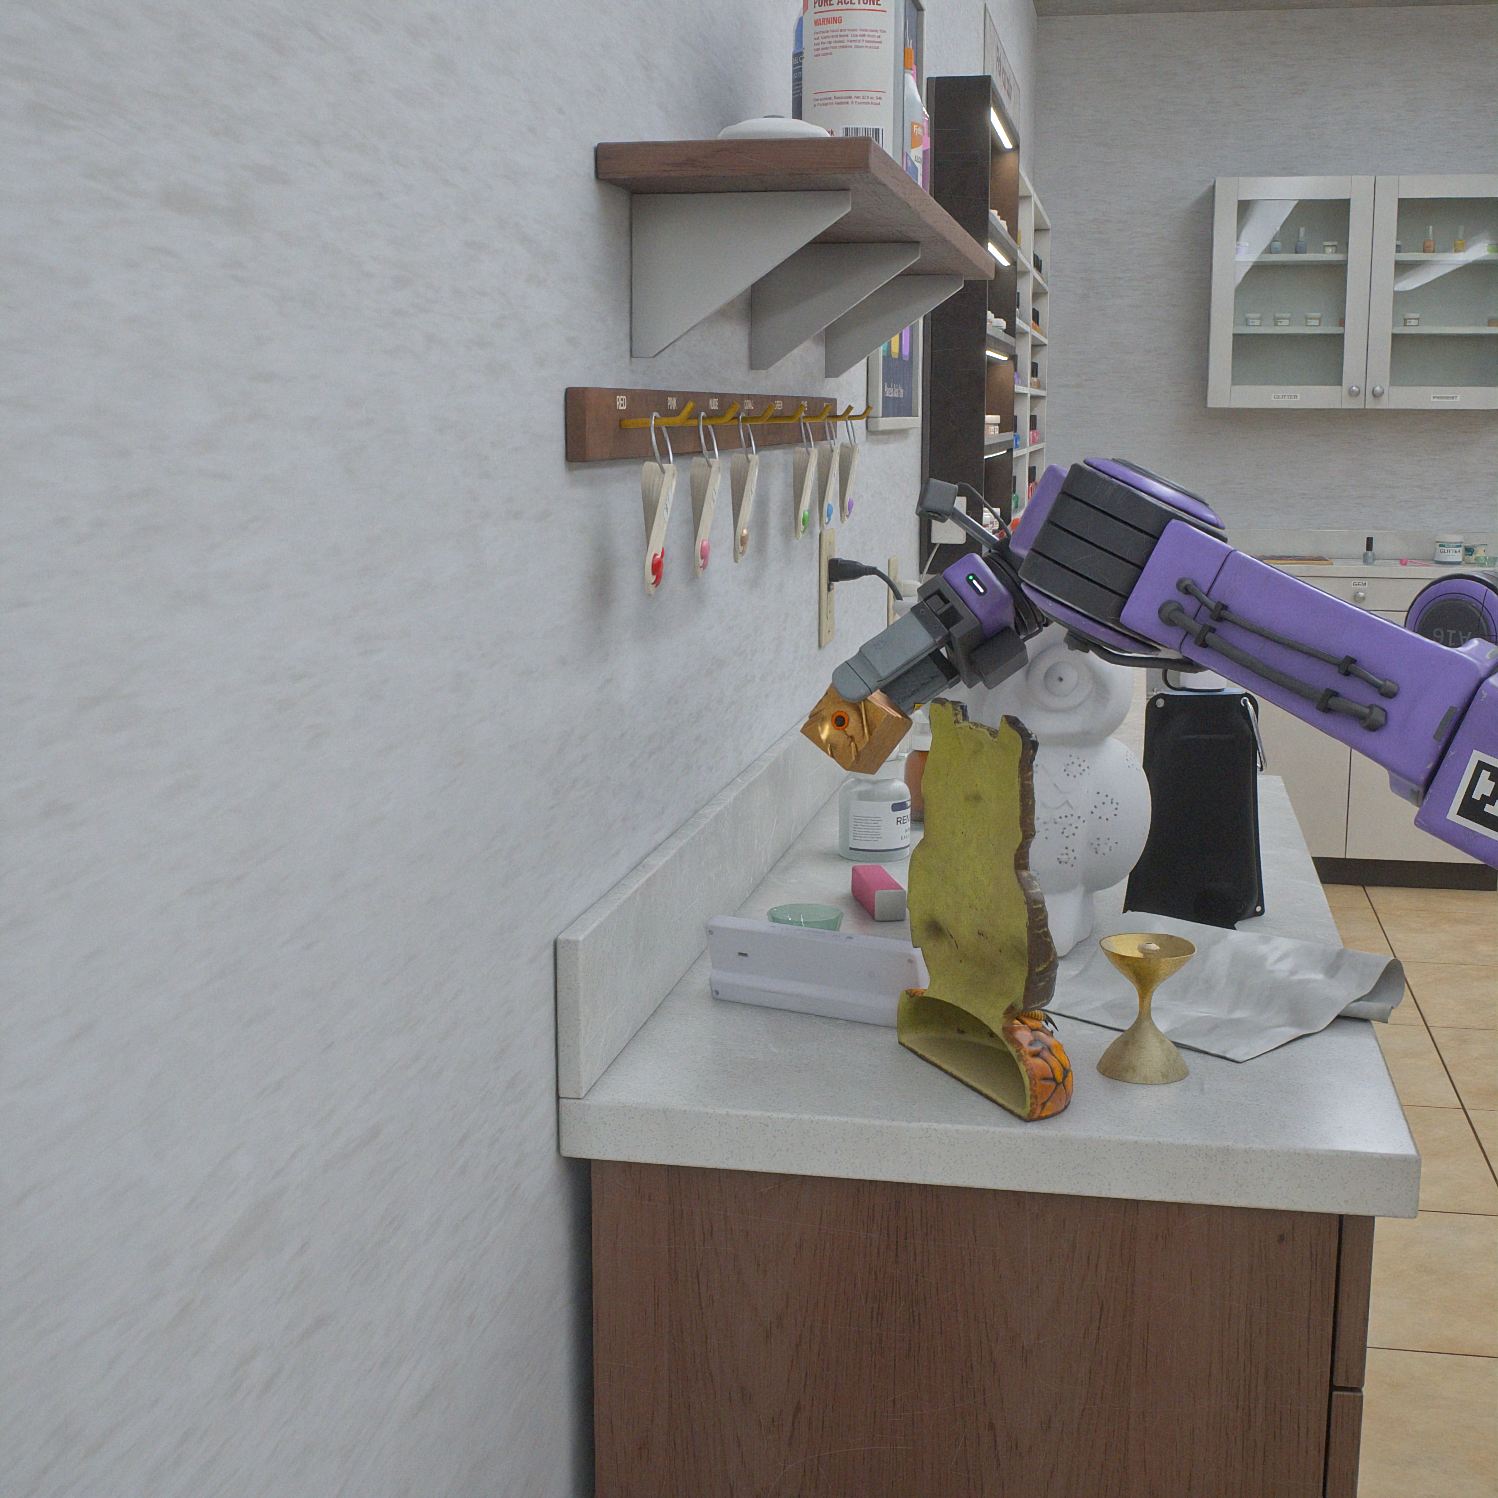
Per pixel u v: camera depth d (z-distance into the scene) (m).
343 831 0.874
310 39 0.809
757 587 1.799
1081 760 1.510
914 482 2.998
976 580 1.377
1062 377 5.793
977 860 1.219
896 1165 1.177
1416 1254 3.161
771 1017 1.374
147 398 0.688
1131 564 1.051
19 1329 0.626
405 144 0.917
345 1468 0.899
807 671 2.087
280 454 0.797
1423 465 5.639
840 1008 1.366
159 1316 0.719
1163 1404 1.177
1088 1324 1.178
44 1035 0.636
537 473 1.136
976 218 2.998
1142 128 5.639
